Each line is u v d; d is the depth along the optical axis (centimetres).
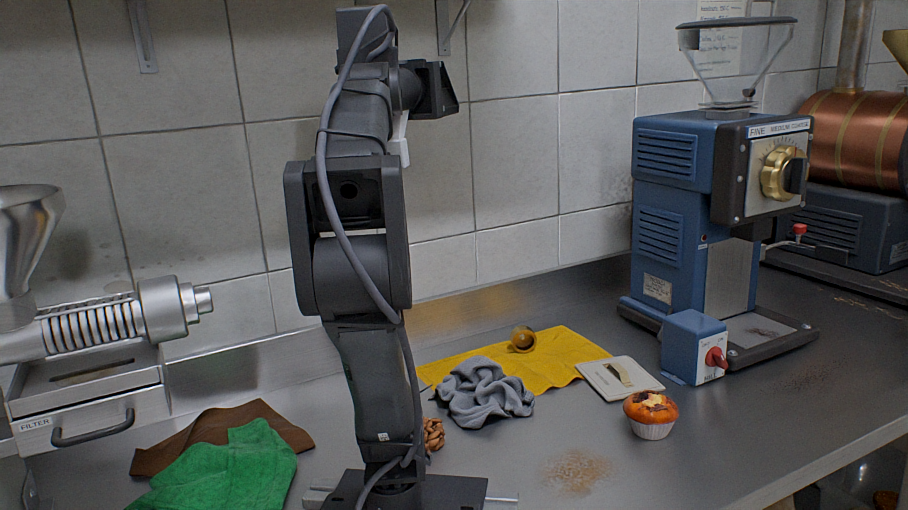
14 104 84.6
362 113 55.6
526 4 116.1
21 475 79.9
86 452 95.2
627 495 80.1
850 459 88.8
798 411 95.8
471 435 94.3
